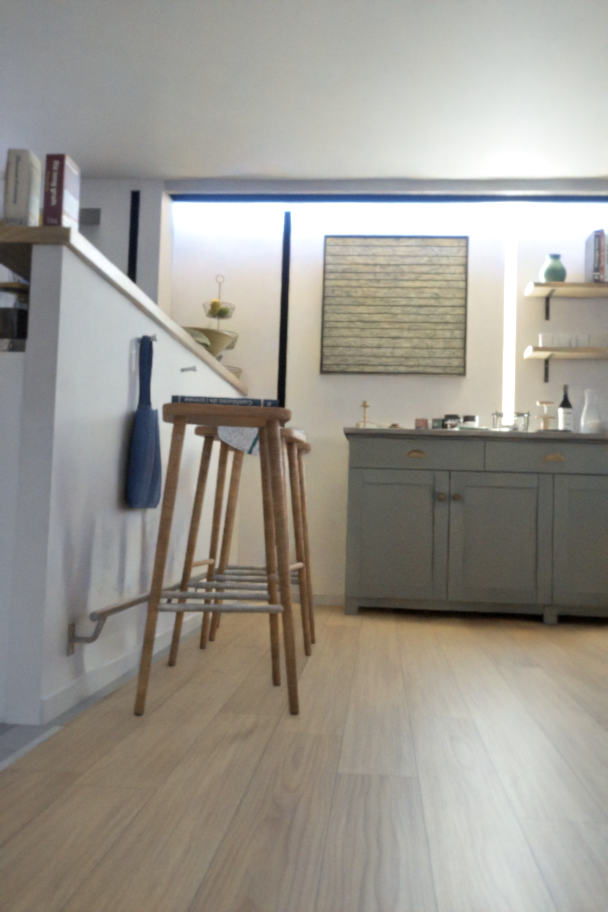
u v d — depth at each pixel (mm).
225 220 4885
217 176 4583
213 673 2677
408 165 4354
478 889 1201
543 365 4682
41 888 1160
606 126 3848
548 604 4170
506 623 4143
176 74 3508
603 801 1590
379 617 4214
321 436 4759
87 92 3688
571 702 2429
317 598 4694
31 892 1147
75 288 2154
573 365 4669
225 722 2078
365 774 1706
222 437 2808
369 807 1517
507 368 4693
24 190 2097
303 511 3400
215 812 1468
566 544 4180
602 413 4639
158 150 4270
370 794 1587
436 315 4716
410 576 4241
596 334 4669
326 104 3726
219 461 3079
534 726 2139
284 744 1902
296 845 1336
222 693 2397
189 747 1855
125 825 1395
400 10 3008
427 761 1809
